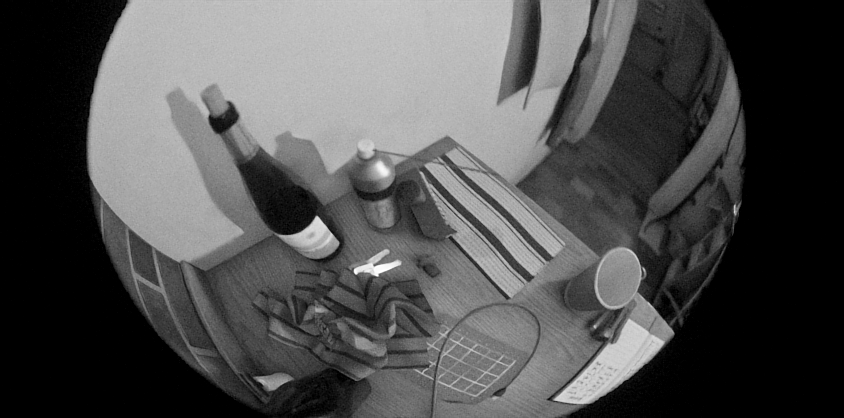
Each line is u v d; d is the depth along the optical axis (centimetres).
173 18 10.5
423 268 35.1
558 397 12.0
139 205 15.2
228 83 19.9
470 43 40.1
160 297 11.4
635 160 159.9
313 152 34.2
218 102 14.5
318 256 32.3
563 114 99.7
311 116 30.2
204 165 22.5
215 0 13.0
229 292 28.1
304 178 36.0
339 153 37.7
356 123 36.2
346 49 27.2
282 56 22.5
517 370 20.4
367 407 15.8
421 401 17.5
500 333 26.5
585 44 83.7
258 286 30.4
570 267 32.9
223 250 31.5
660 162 156.4
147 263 13.6
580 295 23.9
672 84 246.8
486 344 25.1
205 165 22.6
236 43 17.9
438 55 37.5
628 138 178.7
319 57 25.7
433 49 36.0
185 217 22.9
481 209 41.9
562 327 25.1
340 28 24.8
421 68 37.2
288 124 28.6
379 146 42.9
